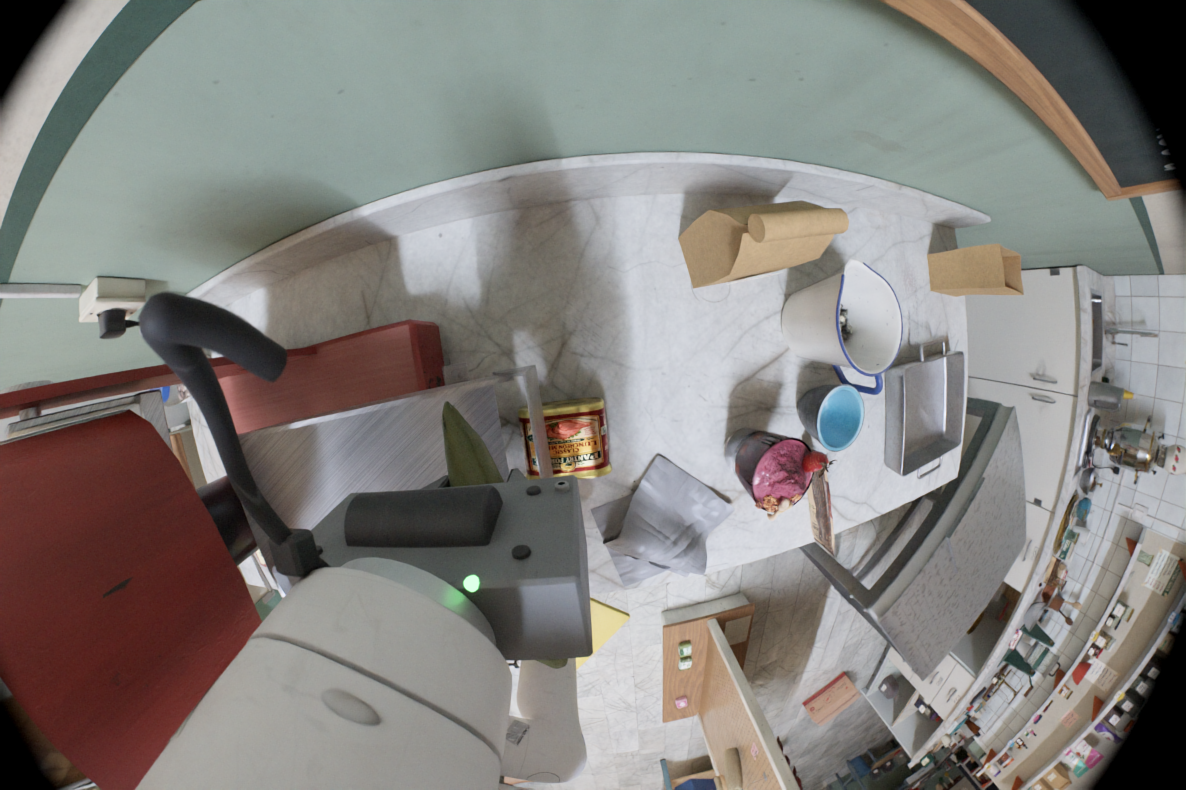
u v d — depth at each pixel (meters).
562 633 0.100
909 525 1.439
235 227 0.241
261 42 0.072
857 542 1.433
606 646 1.481
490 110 0.215
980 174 0.203
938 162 0.221
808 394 0.431
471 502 0.121
